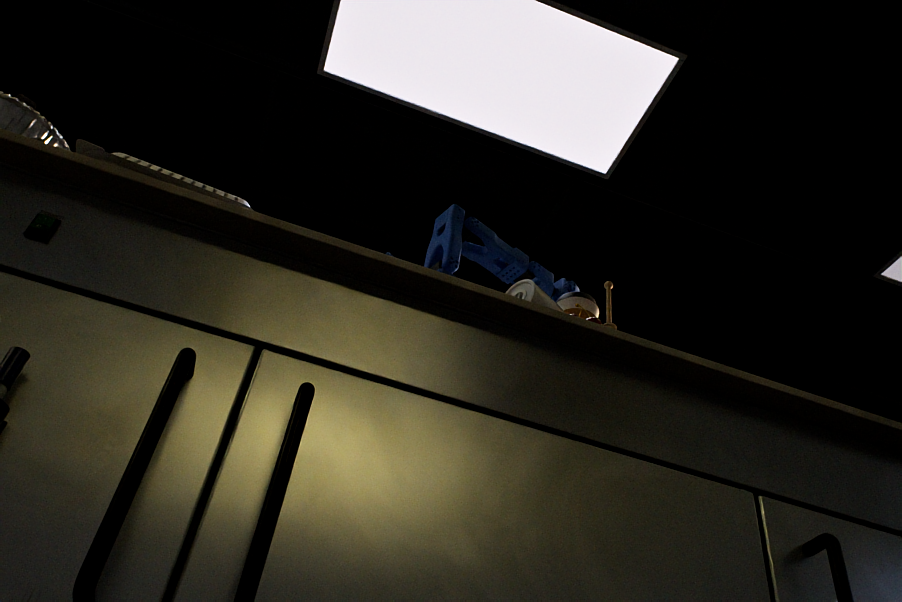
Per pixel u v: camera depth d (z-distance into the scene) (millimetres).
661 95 2763
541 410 909
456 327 945
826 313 3505
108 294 809
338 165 3178
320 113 2998
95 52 2904
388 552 738
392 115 2969
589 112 2852
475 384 900
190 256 875
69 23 2825
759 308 3528
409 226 3387
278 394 804
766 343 3698
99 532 618
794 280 3377
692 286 3471
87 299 797
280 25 2739
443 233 1156
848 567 920
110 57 2913
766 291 3444
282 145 3133
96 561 603
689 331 3712
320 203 3344
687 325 3666
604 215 3224
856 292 3390
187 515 696
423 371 886
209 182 3323
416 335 915
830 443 1044
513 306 947
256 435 767
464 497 803
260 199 3366
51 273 801
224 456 743
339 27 2708
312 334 865
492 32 2660
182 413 755
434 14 2634
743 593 847
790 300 3469
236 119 3062
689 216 3178
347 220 3397
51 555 638
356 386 842
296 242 906
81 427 713
